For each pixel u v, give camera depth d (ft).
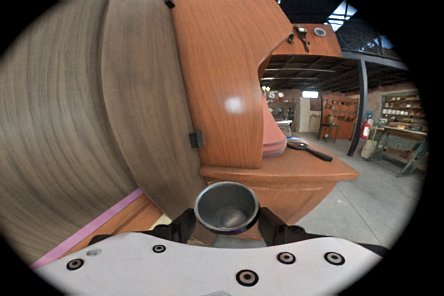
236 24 0.242
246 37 0.290
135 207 0.434
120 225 0.312
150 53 0.302
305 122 9.886
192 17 0.264
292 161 0.670
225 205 0.504
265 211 0.196
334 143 5.155
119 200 0.362
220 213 0.475
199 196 0.285
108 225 0.258
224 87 0.531
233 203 0.487
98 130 0.309
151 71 0.348
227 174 0.726
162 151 0.469
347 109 3.811
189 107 0.690
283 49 2.421
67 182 0.176
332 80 3.876
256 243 1.303
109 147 0.359
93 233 0.176
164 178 0.473
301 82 6.421
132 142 0.325
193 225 0.234
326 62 2.050
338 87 4.423
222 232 0.177
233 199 0.445
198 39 0.388
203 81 0.558
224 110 0.604
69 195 0.168
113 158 0.375
